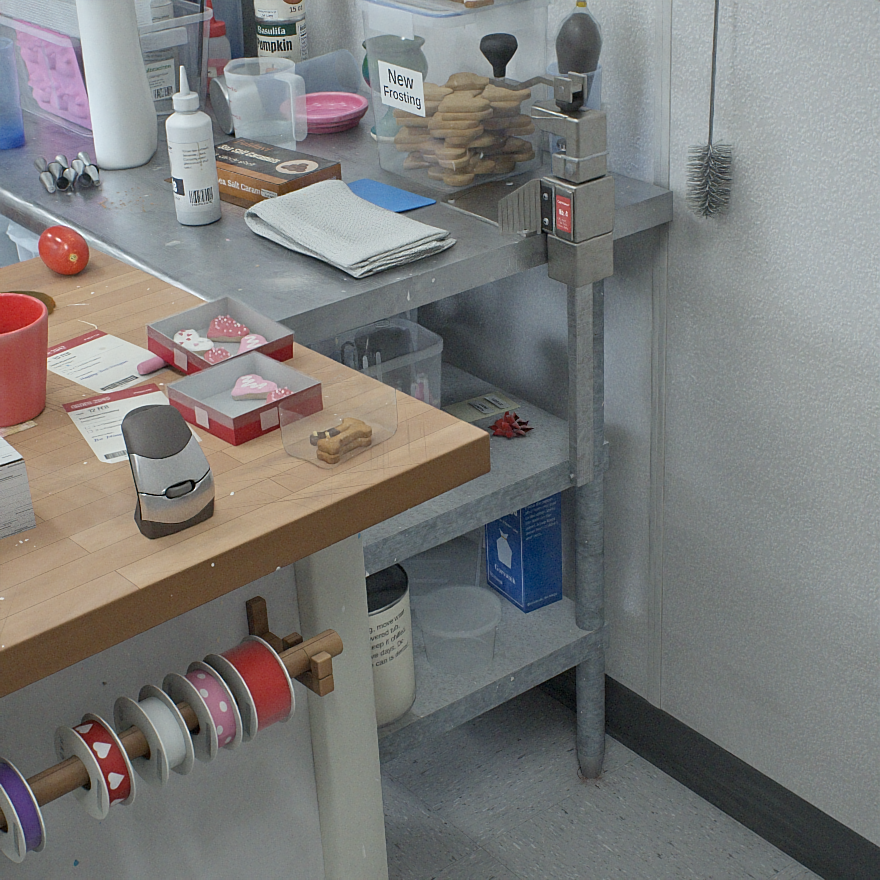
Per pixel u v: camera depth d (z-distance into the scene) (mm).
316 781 1675
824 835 2261
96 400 1577
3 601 1270
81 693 1444
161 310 1767
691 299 2142
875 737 2126
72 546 1339
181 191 2021
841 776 2201
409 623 2182
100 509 1390
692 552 2299
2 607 1263
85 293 1820
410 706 2223
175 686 1422
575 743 2571
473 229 1985
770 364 2066
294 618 1584
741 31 1934
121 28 2177
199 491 1346
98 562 1315
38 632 1231
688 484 2261
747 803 2372
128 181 2205
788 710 2243
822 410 2020
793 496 2107
